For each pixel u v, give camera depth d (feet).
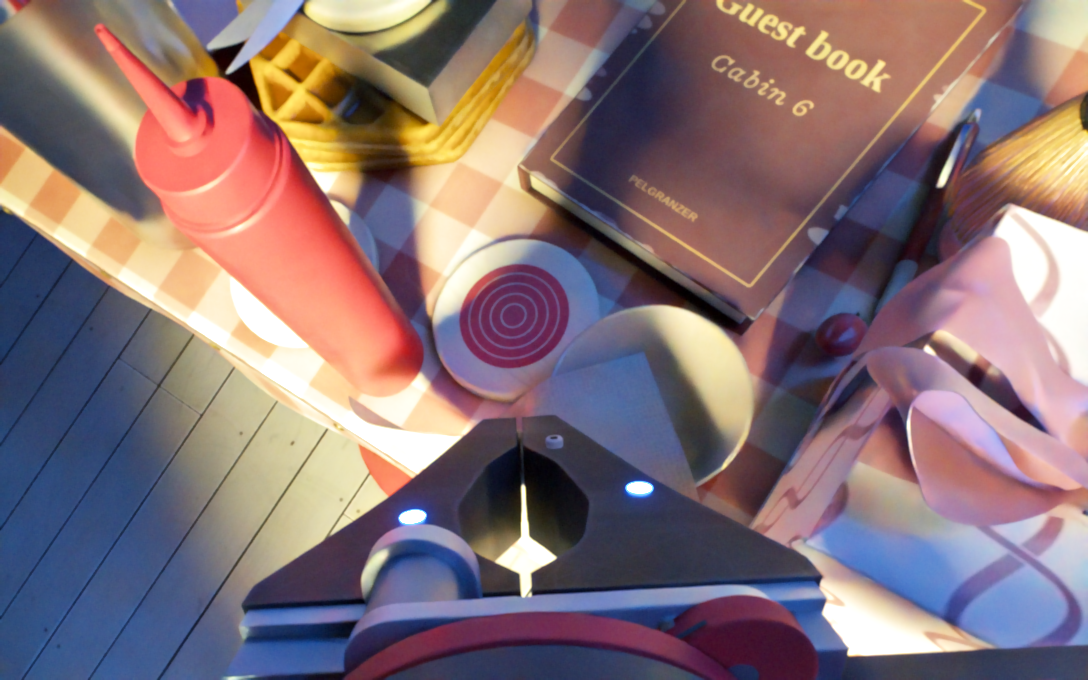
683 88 1.069
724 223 1.021
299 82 1.167
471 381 1.104
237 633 3.822
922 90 0.993
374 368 1.038
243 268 0.729
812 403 1.023
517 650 0.164
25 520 4.226
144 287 1.303
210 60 1.098
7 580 4.182
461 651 0.171
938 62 0.995
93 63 0.896
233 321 1.251
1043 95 1.028
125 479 4.130
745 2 1.071
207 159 0.620
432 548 0.245
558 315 1.093
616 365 0.926
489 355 1.105
